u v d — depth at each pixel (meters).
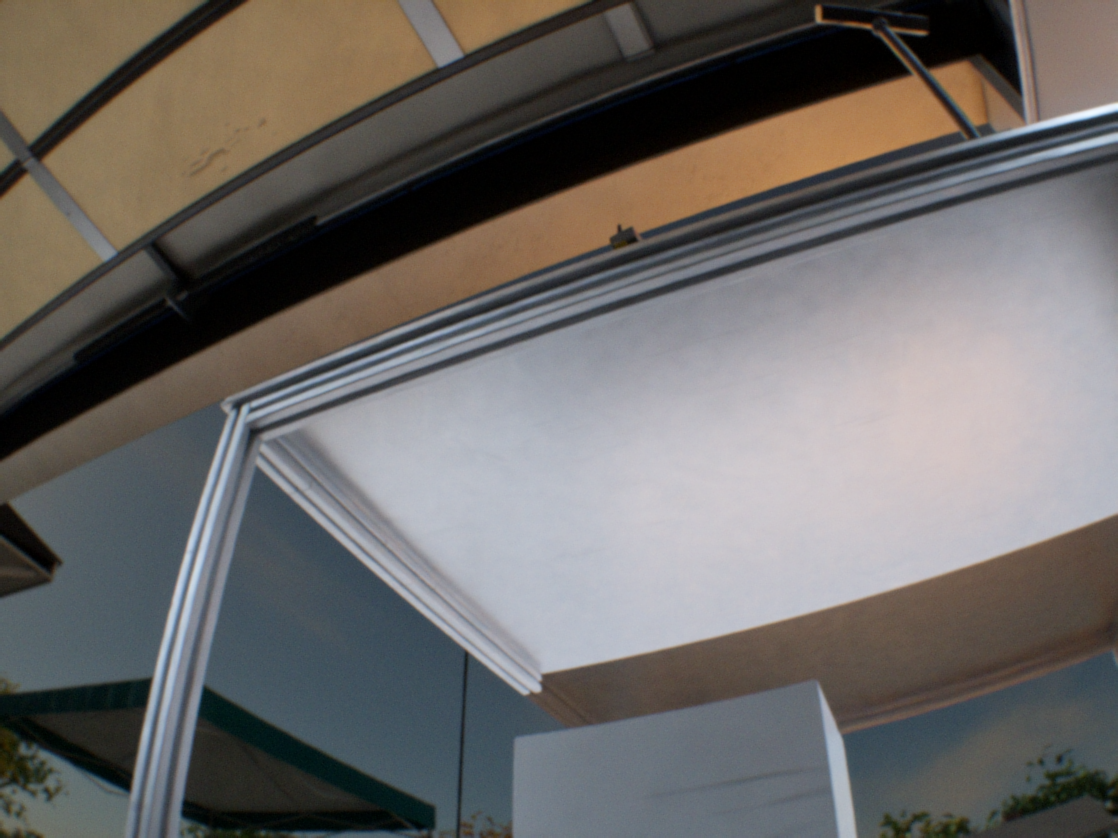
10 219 2.264
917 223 0.728
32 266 2.425
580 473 1.060
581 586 1.271
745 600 1.320
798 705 0.687
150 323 2.923
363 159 2.502
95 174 2.184
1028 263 0.805
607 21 2.161
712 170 2.124
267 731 5.140
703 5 2.136
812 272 0.823
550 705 1.564
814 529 1.170
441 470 1.052
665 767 0.699
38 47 1.822
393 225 2.494
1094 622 1.519
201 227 2.654
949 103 0.809
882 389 0.953
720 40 2.220
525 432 1.000
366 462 1.039
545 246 2.308
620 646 1.432
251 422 0.923
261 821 7.264
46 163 2.126
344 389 0.885
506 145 2.448
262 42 1.934
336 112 2.118
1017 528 1.201
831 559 1.235
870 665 1.556
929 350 0.905
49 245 2.366
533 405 0.965
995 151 0.699
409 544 1.179
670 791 0.681
